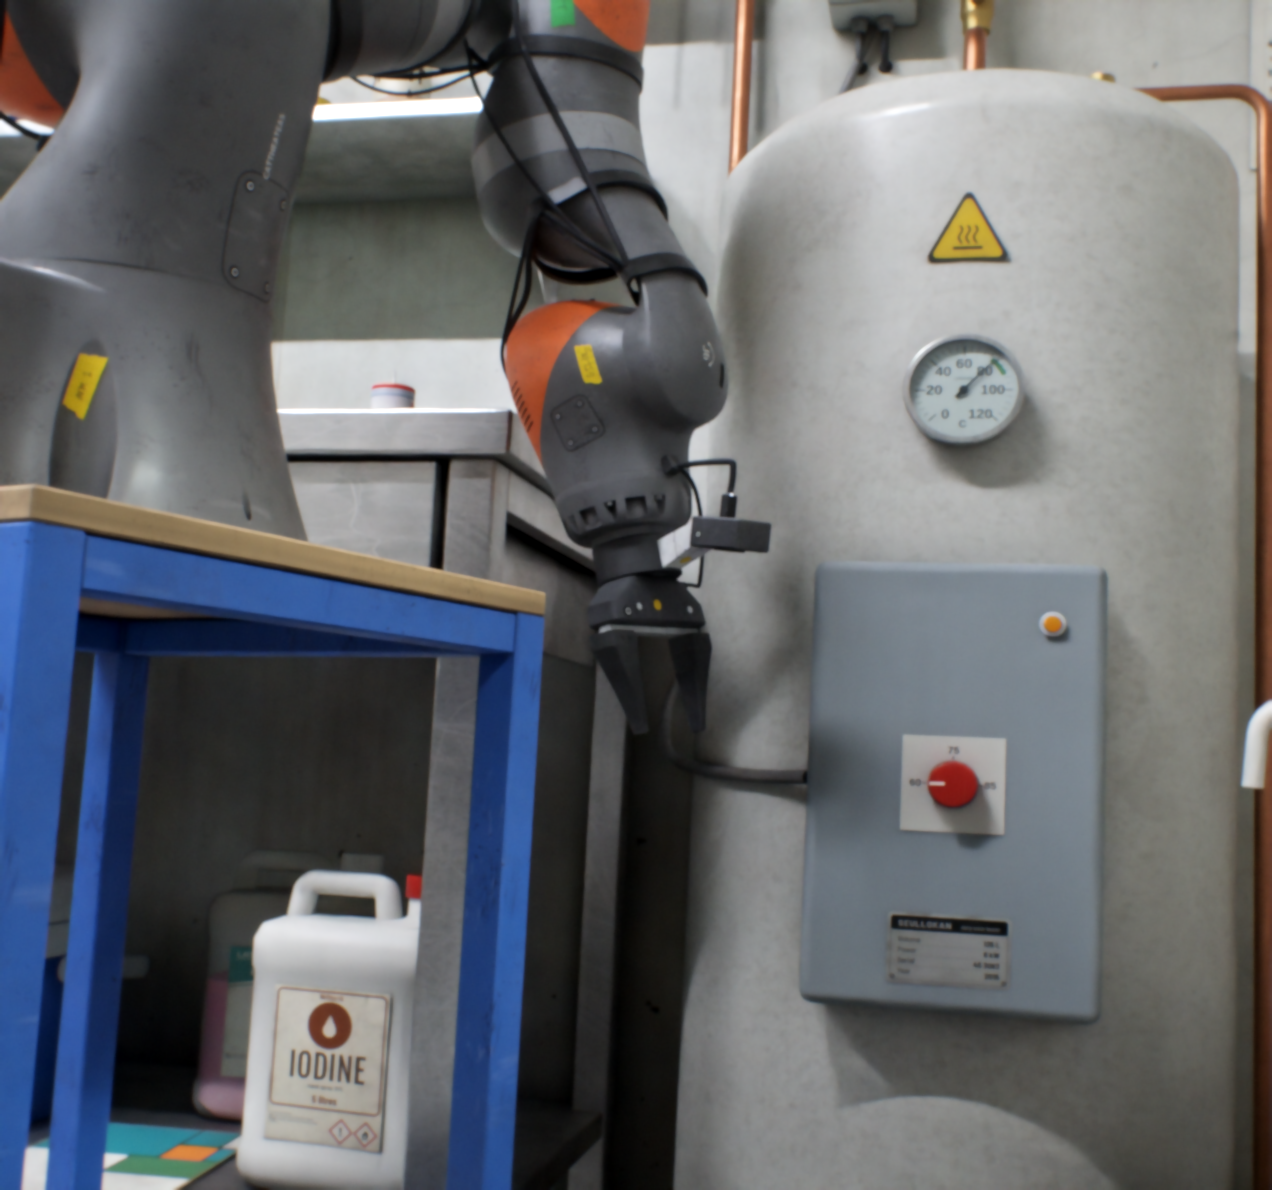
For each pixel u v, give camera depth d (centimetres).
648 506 109.6
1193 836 122.9
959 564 116.5
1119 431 122.6
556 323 112.1
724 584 135.6
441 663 121.1
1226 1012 126.1
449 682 120.7
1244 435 166.9
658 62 186.8
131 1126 150.1
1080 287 123.1
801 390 129.2
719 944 129.9
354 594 78.0
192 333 81.6
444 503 126.9
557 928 175.7
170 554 67.6
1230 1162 126.2
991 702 114.3
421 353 188.4
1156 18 174.7
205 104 81.6
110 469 77.6
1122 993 117.7
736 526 105.5
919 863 113.9
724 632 134.7
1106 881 118.2
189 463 79.0
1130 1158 116.6
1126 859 119.0
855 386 125.8
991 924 112.3
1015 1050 115.7
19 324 76.8
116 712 106.9
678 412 109.0
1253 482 166.1
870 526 123.5
